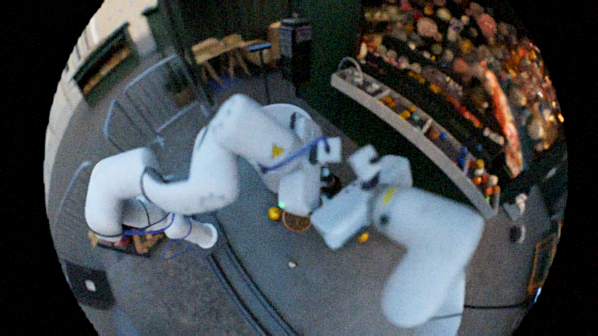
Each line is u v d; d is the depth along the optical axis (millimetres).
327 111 1936
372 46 1880
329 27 1133
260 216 845
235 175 226
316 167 341
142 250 1196
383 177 271
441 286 106
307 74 1387
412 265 139
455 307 133
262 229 813
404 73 1093
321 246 779
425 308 107
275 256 750
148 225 355
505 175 668
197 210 208
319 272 716
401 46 1125
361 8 822
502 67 1411
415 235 150
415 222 153
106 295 749
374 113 1114
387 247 769
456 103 929
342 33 1096
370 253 758
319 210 280
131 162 177
